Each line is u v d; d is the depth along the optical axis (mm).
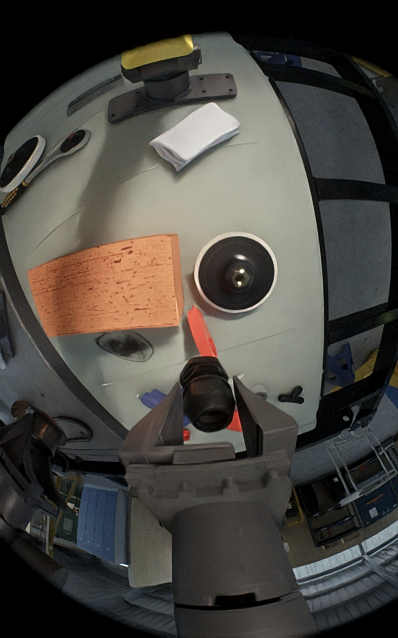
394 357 596
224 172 197
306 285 309
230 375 396
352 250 834
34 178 103
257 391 406
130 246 181
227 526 53
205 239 249
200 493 66
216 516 58
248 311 322
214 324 326
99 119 88
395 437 3541
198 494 65
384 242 814
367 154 507
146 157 162
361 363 1343
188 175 193
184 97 99
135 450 74
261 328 344
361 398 706
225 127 140
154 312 230
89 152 126
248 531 51
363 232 779
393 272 481
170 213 220
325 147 516
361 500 2963
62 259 164
